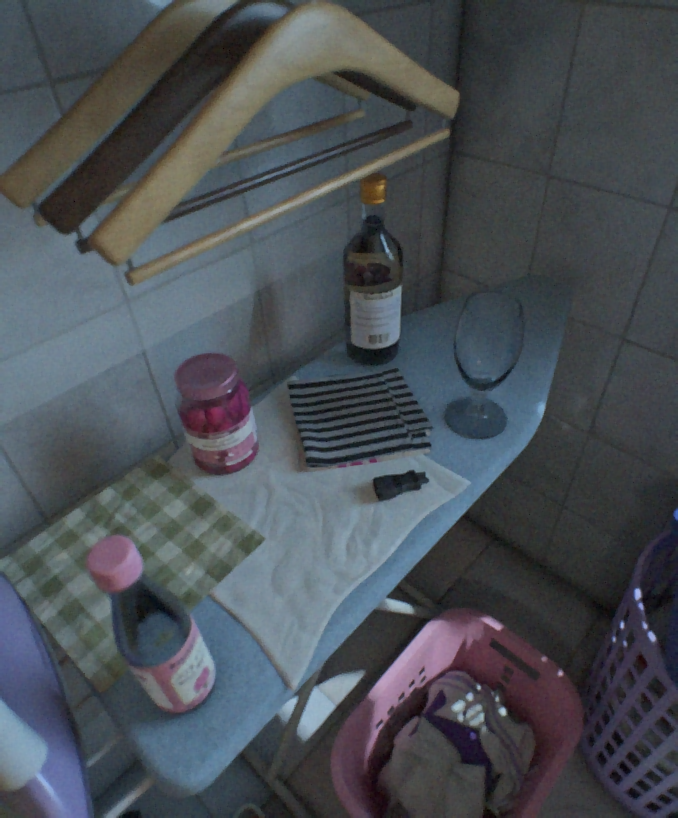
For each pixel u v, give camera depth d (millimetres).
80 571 603
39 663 509
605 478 1229
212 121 397
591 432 1191
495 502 1538
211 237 443
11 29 505
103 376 734
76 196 420
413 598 1481
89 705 1016
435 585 1506
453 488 671
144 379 785
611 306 1015
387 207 1013
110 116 484
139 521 648
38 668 502
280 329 946
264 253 845
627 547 1288
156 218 395
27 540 759
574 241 1000
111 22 561
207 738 481
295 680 513
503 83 944
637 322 997
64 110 565
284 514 651
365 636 1410
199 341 827
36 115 549
